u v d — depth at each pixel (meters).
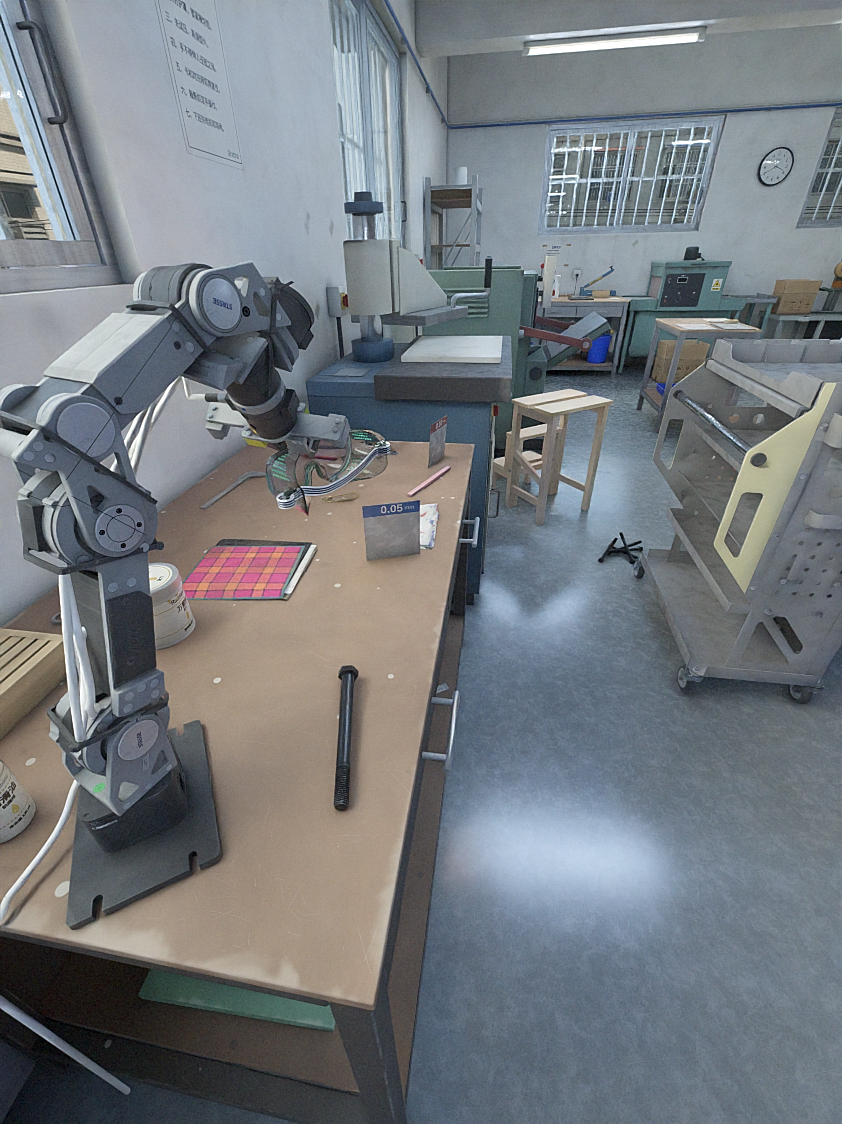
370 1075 0.515
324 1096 0.767
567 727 1.526
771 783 1.354
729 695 1.623
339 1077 0.776
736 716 1.550
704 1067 0.888
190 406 1.226
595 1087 0.869
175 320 0.370
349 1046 0.466
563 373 5.918
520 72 4.977
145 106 1.009
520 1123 0.835
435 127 4.570
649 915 1.092
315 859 0.461
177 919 0.421
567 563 2.325
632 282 5.784
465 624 1.958
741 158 5.053
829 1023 0.935
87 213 0.955
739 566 1.351
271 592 0.814
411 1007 0.847
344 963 0.393
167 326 0.362
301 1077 0.777
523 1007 0.963
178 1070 0.795
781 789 1.339
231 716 0.606
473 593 2.002
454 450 1.407
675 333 3.644
